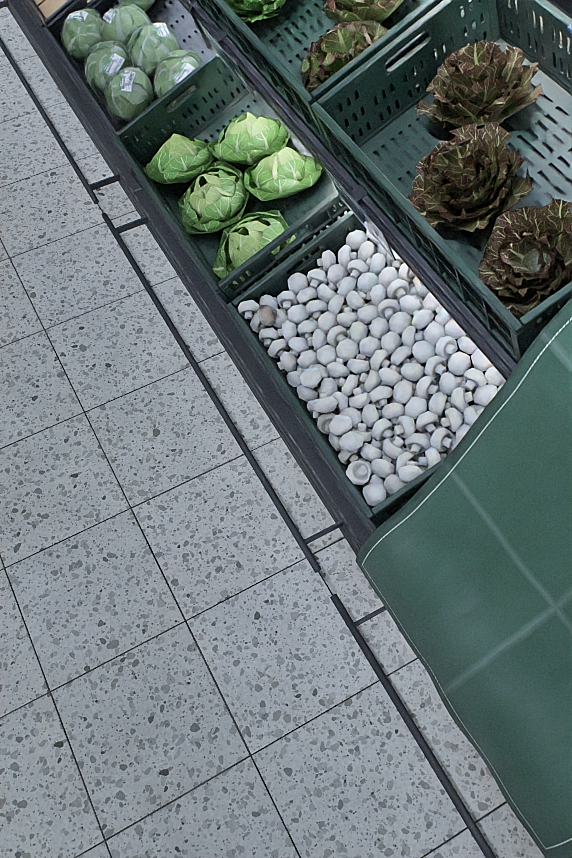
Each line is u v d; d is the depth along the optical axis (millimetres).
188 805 1388
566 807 1115
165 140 1979
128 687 1501
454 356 1460
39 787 1408
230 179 1814
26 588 1612
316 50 1463
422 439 1432
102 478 1748
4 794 1403
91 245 2141
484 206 1315
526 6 1305
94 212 2211
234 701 1483
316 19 1633
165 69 1966
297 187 1736
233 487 1730
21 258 2119
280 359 1605
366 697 1483
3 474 1758
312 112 1385
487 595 1220
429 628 1283
